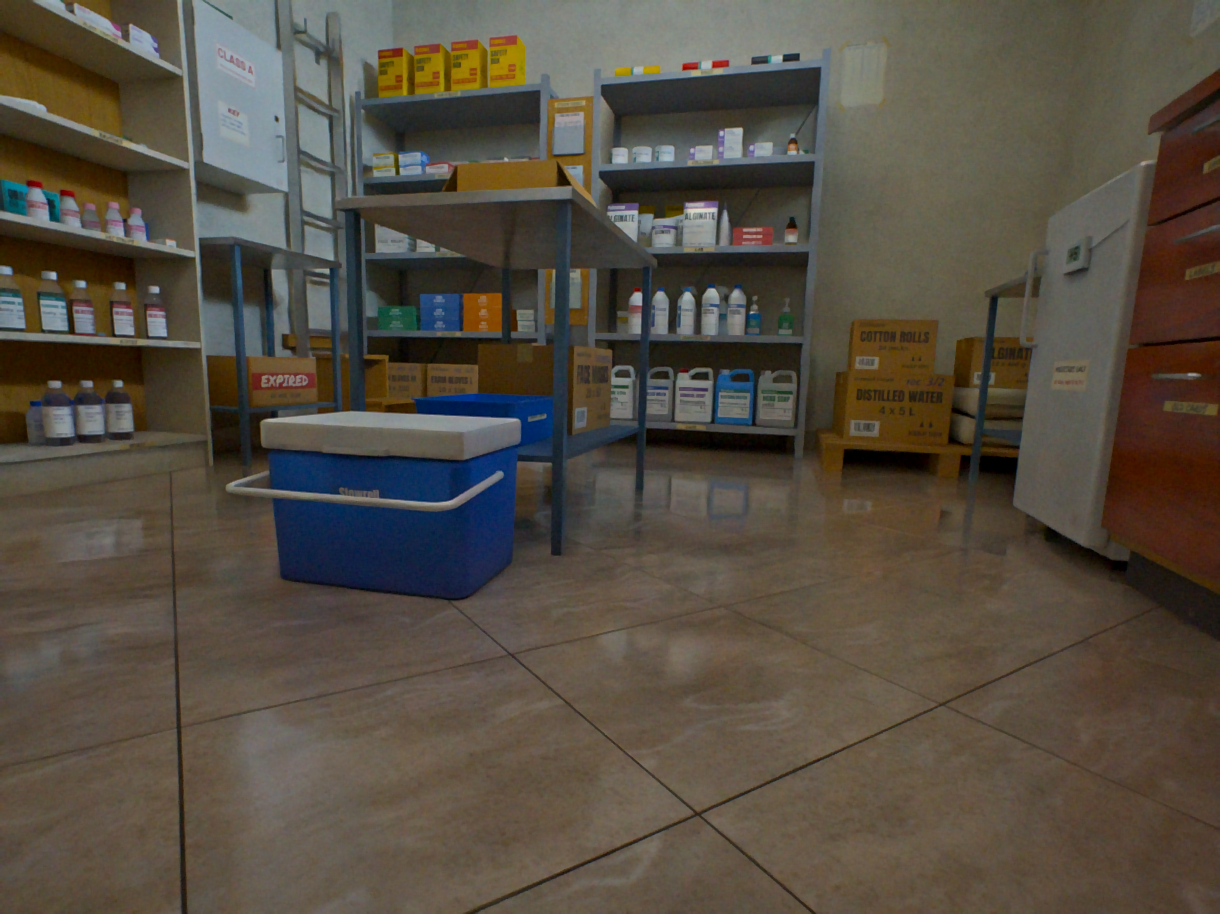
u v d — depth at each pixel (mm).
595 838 582
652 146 3658
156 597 1135
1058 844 586
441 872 538
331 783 648
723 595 1230
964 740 753
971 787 666
